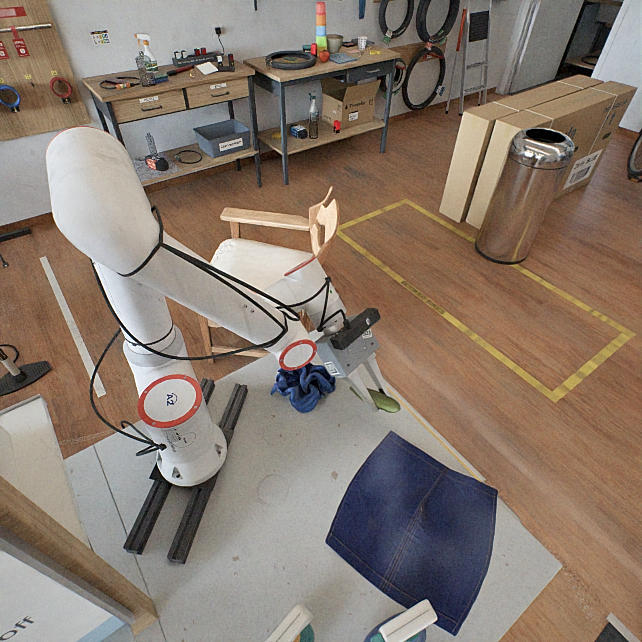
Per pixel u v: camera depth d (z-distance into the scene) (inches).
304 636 25.28
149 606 28.81
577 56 236.31
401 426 40.45
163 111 110.80
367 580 31.38
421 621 21.02
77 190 19.73
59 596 19.36
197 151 132.51
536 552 32.90
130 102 105.10
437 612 29.98
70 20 102.64
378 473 37.01
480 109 112.50
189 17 116.71
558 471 73.64
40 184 119.15
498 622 29.72
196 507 33.73
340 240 121.58
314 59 126.99
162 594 30.60
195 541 33.08
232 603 30.27
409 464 37.58
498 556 32.65
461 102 186.83
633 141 173.11
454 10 164.20
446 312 101.16
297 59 132.24
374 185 144.75
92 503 35.03
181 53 117.34
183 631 29.11
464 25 176.57
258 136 145.16
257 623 29.47
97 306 100.96
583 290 107.54
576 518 68.16
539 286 108.41
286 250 90.89
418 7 155.63
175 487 36.03
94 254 20.44
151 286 22.55
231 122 136.22
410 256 116.66
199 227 125.22
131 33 111.15
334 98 145.99
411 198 138.90
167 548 32.71
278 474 36.95
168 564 31.95
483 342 94.53
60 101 110.22
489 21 177.64
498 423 80.11
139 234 20.44
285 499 35.44
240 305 26.17
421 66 175.78
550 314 101.21
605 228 127.74
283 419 40.80
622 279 110.83
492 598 30.72
